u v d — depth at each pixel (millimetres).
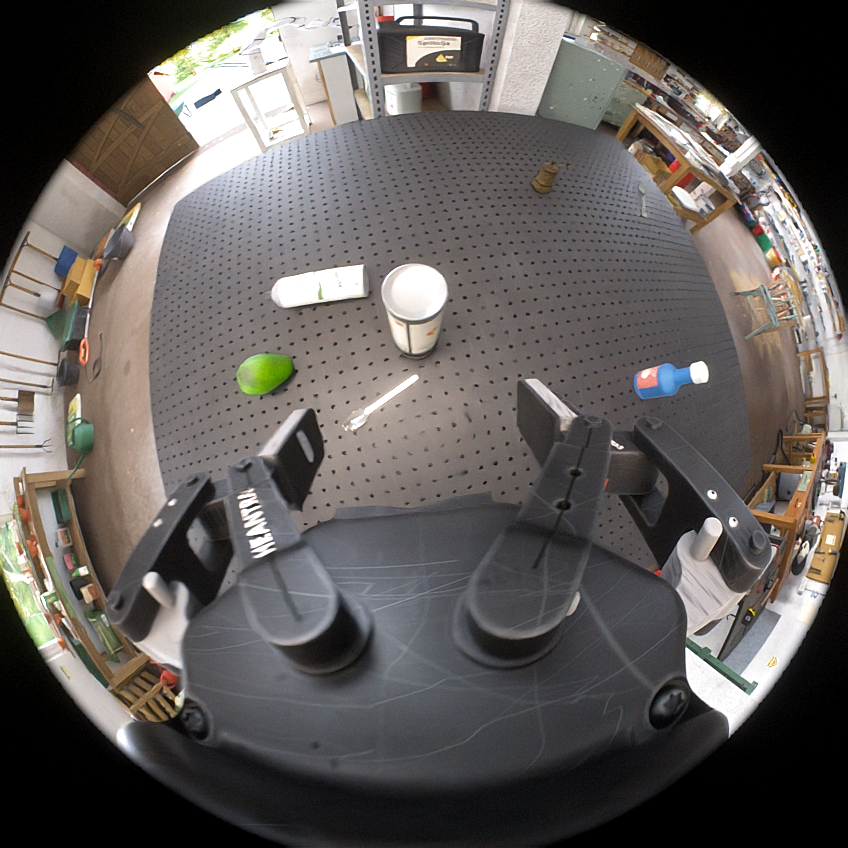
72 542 1009
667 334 483
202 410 481
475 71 389
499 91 454
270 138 1340
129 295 1324
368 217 490
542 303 484
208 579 59
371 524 53
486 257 487
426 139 497
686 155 512
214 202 496
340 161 498
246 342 484
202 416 481
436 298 286
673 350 482
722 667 345
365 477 478
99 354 1314
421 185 492
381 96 485
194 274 490
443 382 481
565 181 494
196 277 489
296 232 490
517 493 476
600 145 501
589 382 481
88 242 1156
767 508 897
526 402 104
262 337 484
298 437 98
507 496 476
